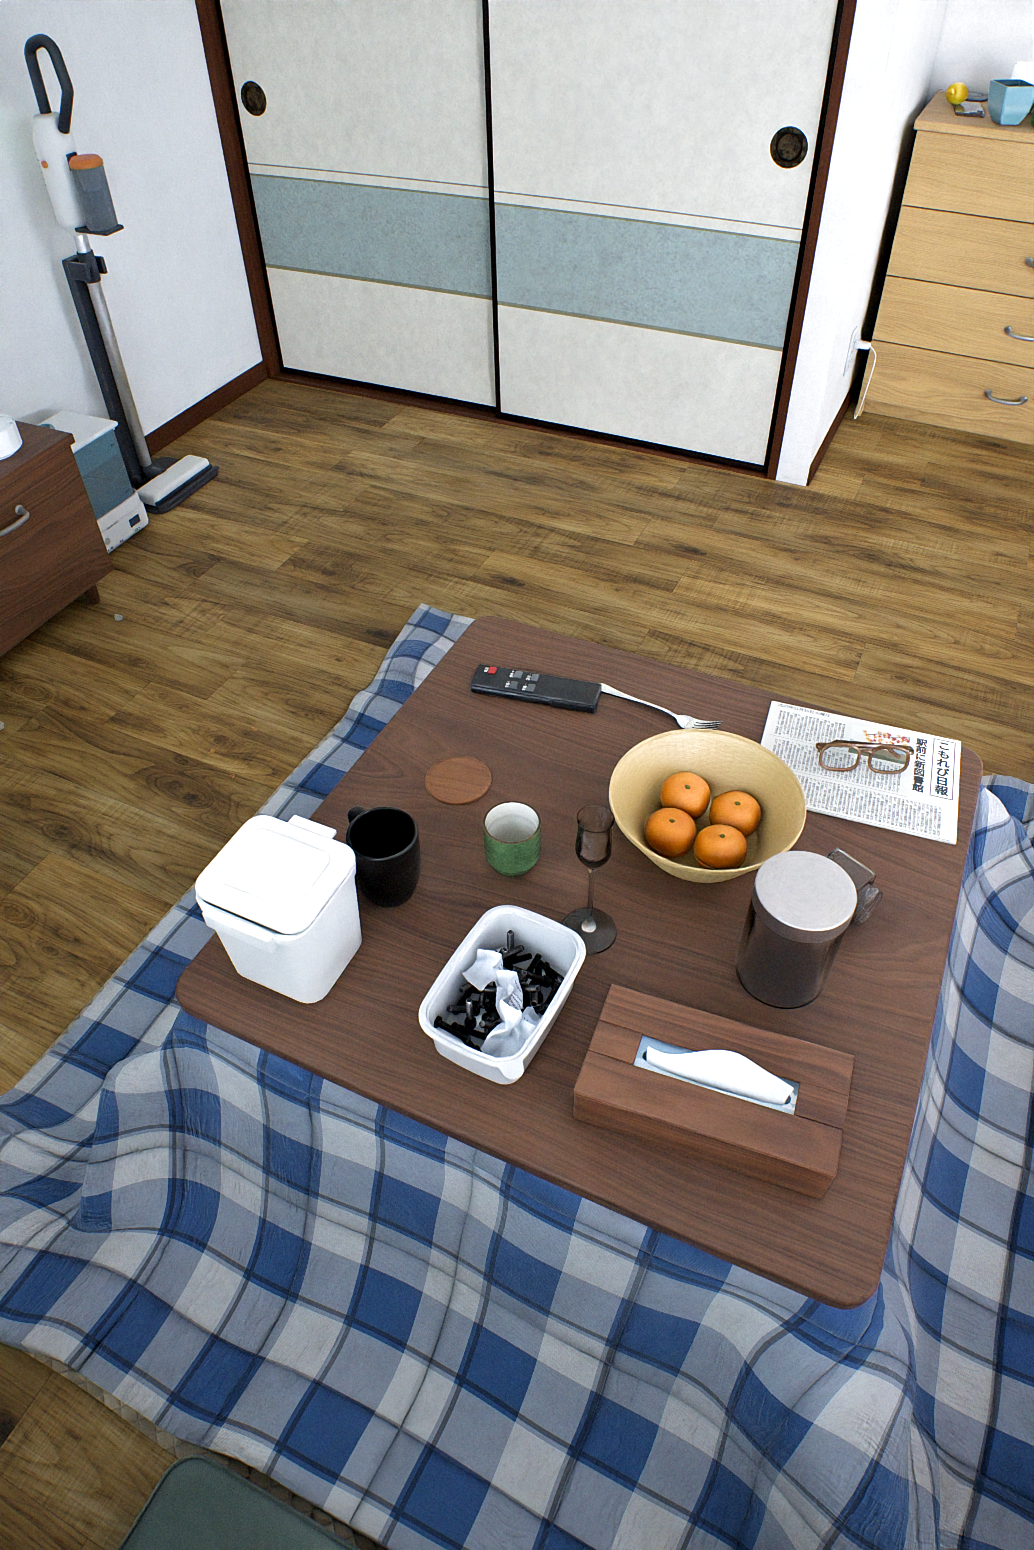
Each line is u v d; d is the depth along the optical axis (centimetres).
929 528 248.1
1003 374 265.7
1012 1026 144.3
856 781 131.4
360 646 216.4
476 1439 108.5
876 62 194.2
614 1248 96.1
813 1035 105.4
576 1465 105.7
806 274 227.3
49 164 208.3
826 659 211.2
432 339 288.0
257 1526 99.5
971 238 247.4
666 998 108.9
